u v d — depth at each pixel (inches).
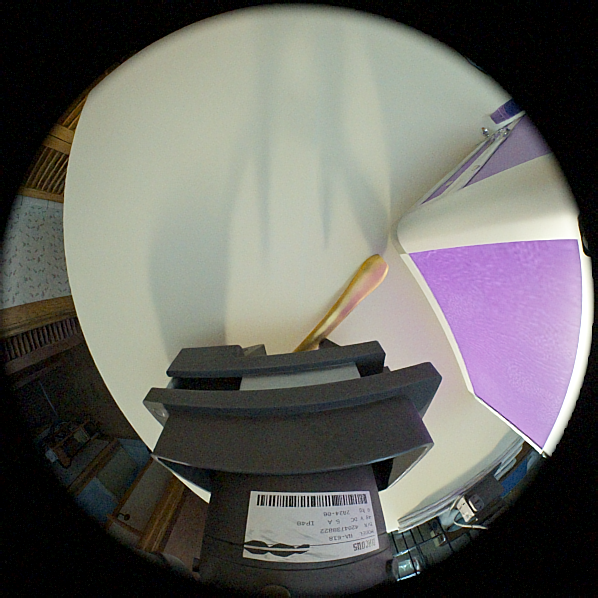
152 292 5.20
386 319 5.30
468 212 2.03
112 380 5.80
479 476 7.29
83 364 42.26
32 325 9.17
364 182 4.71
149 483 26.64
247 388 2.33
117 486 32.19
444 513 28.96
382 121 4.29
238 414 1.99
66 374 43.91
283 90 4.11
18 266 6.68
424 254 3.97
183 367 2.66
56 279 14.04
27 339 9.61
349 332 5.36
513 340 2.30
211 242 4.99
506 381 2.95
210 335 5.39
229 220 4.90
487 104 3.32
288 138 4.49
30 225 8.06
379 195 4.76
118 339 5.48
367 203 4.81
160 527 11.09
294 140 4.51
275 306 5.25
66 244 4.83
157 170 4.57
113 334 5.45
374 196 4.77
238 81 3.96
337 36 3.16
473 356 4.33
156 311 5.29
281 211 4.87
